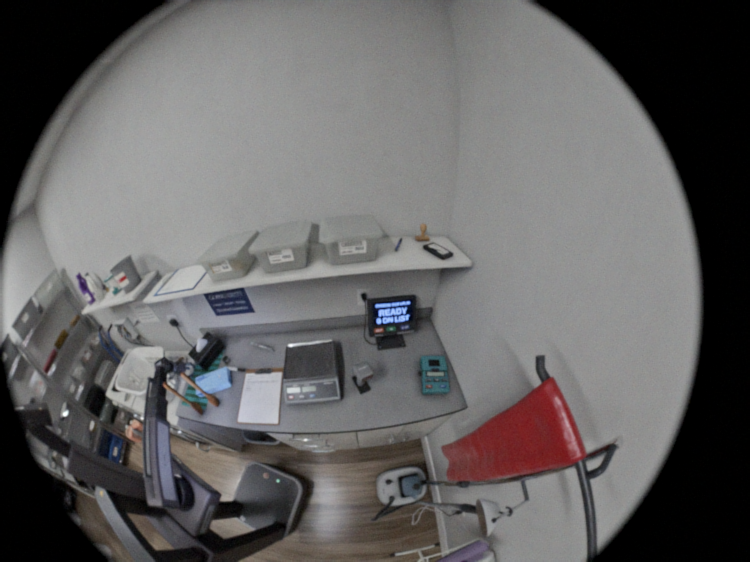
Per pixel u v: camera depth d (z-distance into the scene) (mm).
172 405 812
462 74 327
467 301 770
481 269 646
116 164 339
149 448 324
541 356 212
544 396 183
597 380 173
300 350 974
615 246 128
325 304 1085
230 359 1036
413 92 434
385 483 977
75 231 391
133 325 1059
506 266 505
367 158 623
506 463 219
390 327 985
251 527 649
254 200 685
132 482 195
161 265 790
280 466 1232
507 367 516
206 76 270
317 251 769
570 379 255
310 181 667
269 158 583
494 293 584
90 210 393
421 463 1203
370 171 658
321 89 425
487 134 399
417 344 1059
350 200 733
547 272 341
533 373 393
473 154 512
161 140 390
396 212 777
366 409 809
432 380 840
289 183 662
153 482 237
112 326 1049
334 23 206
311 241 839
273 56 291
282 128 513
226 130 468
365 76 395
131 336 1075
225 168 572
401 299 948
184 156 483
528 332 426
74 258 496
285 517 758
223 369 930
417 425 903
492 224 535
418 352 1019
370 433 899
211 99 356
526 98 181
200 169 544
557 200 255
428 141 572
